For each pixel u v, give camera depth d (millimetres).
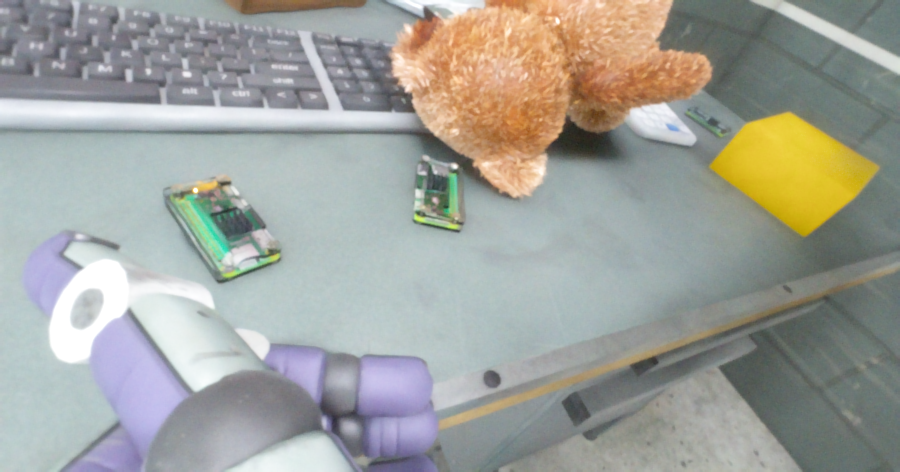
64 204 214
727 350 621
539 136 318
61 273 75
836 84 1063
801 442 1187
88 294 69
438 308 245
